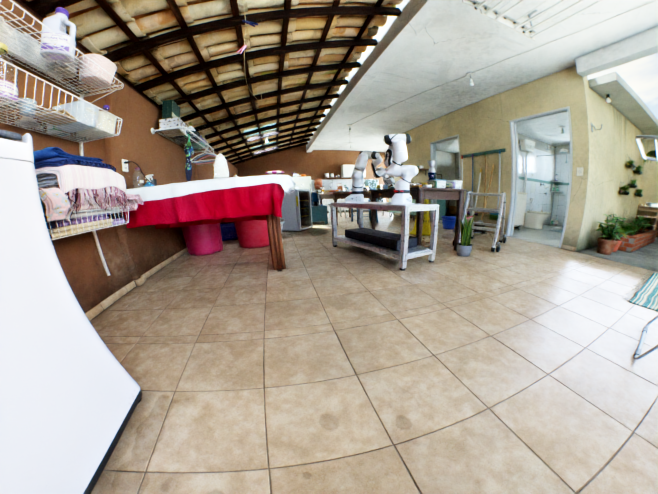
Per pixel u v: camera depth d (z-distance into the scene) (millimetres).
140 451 288
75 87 652
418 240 2015
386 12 1067
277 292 1342
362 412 484
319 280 1530
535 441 288
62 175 522
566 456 227
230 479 265
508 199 2724
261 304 1183
